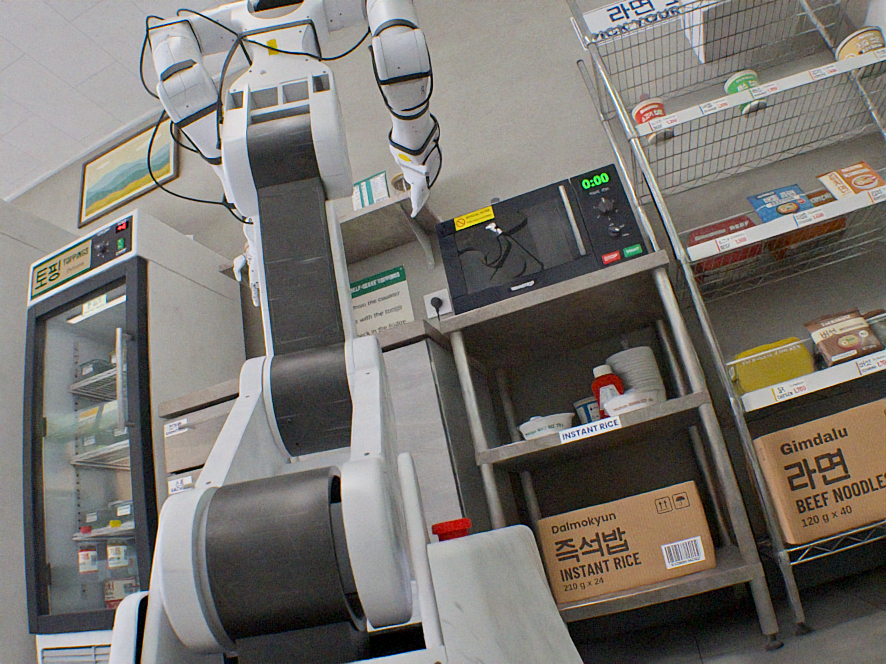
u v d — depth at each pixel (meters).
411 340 1.453
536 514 1.723
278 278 0.892
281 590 0.456
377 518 0.474
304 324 0.869
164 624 0.468
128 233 1.844
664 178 1.949
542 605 0.584
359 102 2.474
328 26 1.206
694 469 1.675
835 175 1.444
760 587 1.103
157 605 0.469
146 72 2.692
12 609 1.705
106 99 2.775
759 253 1.580
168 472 1.576
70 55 2.463
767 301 1.734
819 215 1.318
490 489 1.341
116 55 2.545
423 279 2.135
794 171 1.810
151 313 1.796
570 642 0.596
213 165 1.131
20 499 1.882
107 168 2.927
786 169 1.820
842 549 1.119
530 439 1.344
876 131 1.750
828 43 1.826
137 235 1.831
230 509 0.489
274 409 0.794
